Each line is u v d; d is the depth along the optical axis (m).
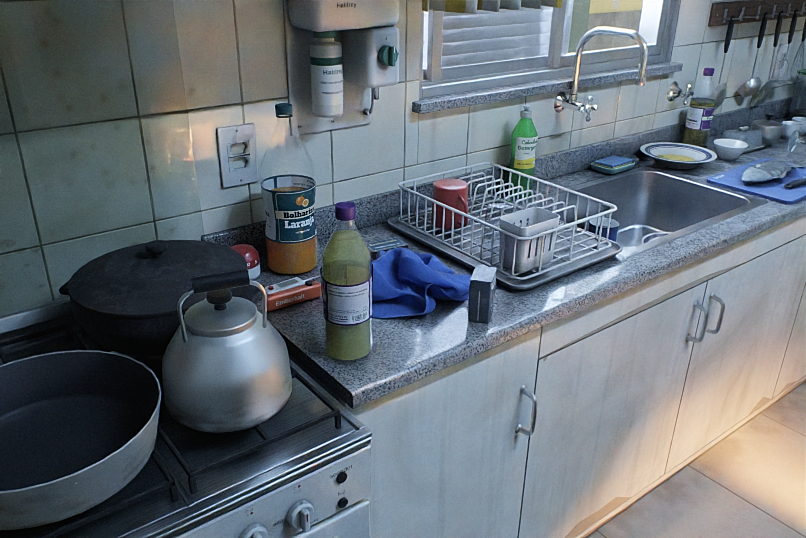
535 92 1.816
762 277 1.913
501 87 1.784
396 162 1.654
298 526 0.953
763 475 2.190
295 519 0.945
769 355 2.156
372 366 1.120
